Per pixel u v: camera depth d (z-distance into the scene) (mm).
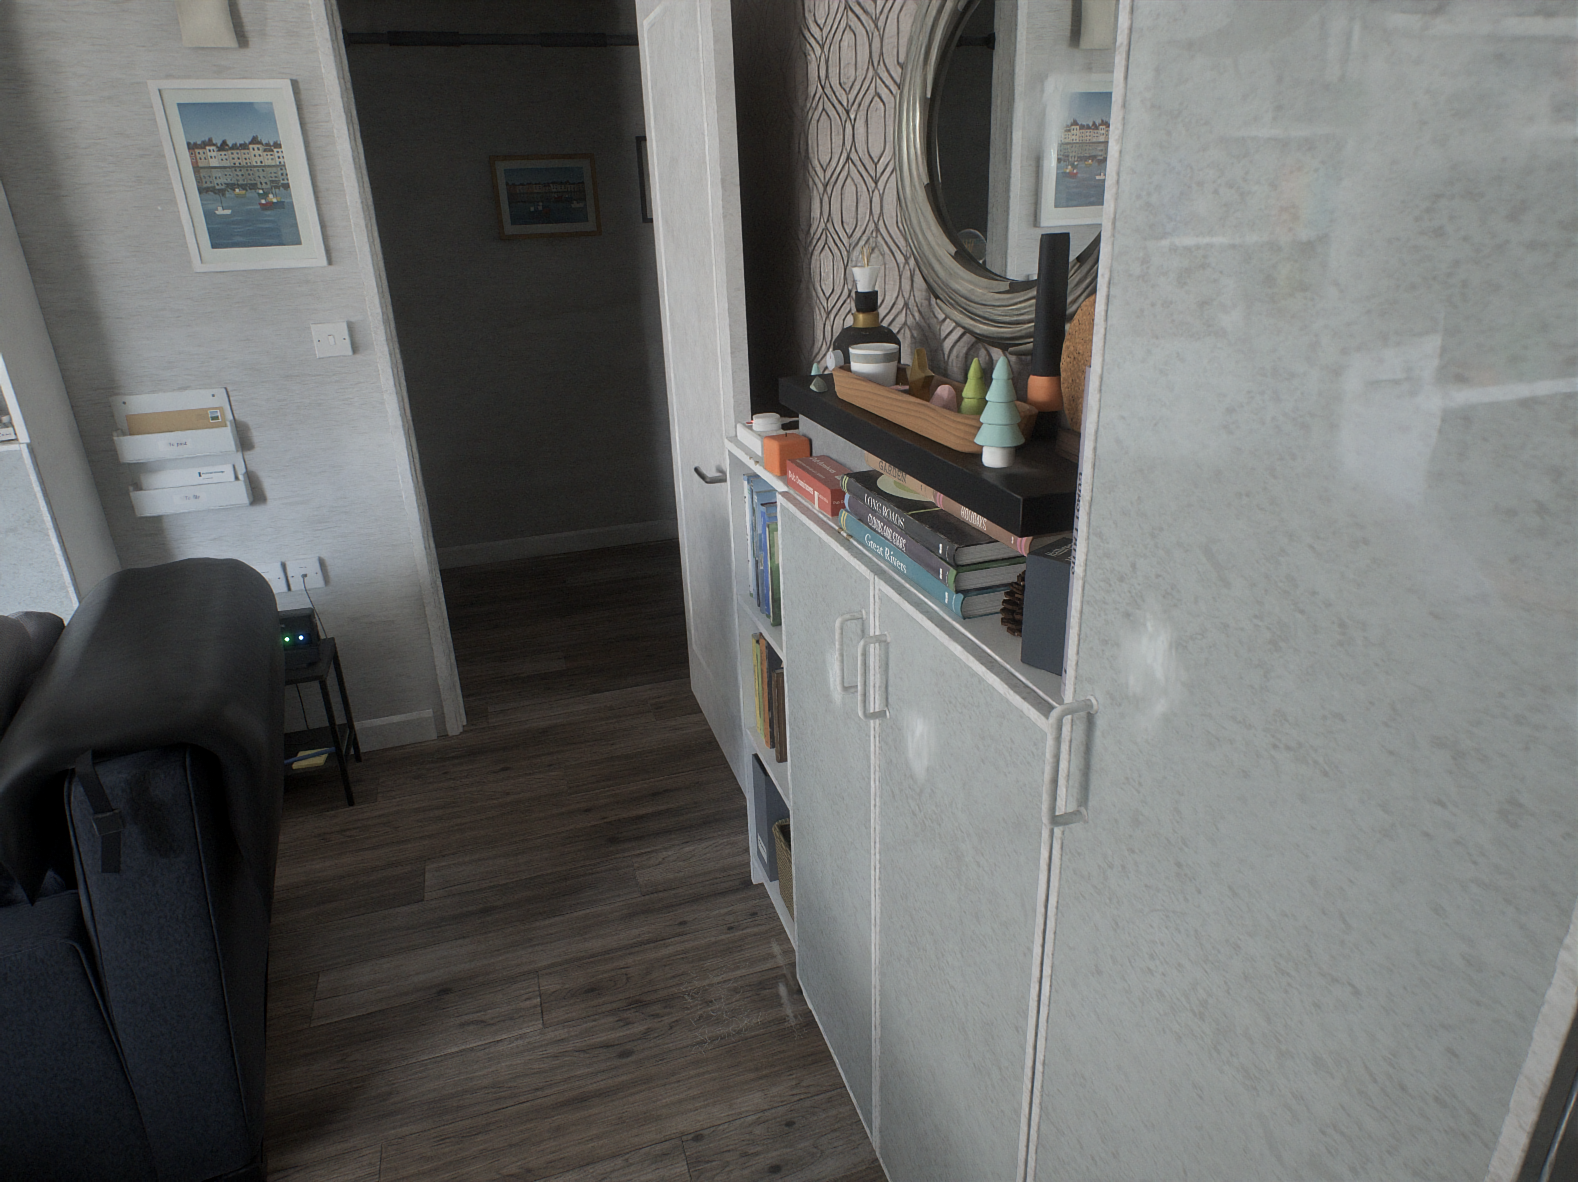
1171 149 587
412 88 3715
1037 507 933
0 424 2266
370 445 2610
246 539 2596
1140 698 697
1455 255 429
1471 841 463
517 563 4398
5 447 2101
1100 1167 852
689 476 2670
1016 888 929
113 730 1272
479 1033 1870
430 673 2878
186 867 1360
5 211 2177
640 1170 1590
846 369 1431
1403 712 489
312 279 2435
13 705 1523
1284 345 527
